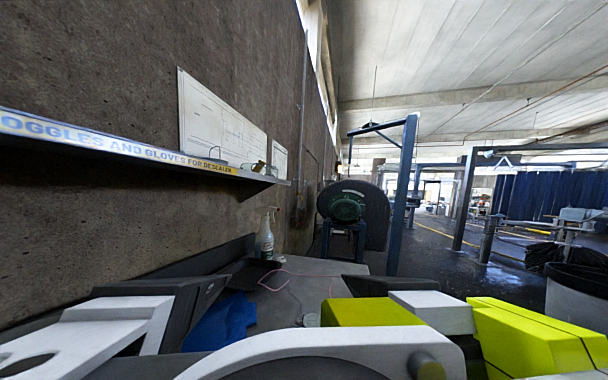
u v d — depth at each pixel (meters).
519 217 2.399
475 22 2.436
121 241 0.319
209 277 0.077
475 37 2.659
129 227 0.329
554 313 1.177
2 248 0.208
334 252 2.488
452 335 0.052
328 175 3.485
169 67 0.373
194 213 0.468
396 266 1.248
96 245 0.287
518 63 3.126
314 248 2.548
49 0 0.224
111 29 0.282
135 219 0.337
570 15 2.300
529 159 7.200
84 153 0.233
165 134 0.377
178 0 0.379
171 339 0.052
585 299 1.037
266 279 0.455
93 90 0.268
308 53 1.378
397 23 2.490
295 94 1.166
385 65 3.290
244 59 0.615
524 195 2.362
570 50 2.823
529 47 2.796
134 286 0.051
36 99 0.221
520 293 1.554
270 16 0.763
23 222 0.220
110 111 0.289
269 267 0.567
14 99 0.207
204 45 0.453
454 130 6.240
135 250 0.342
